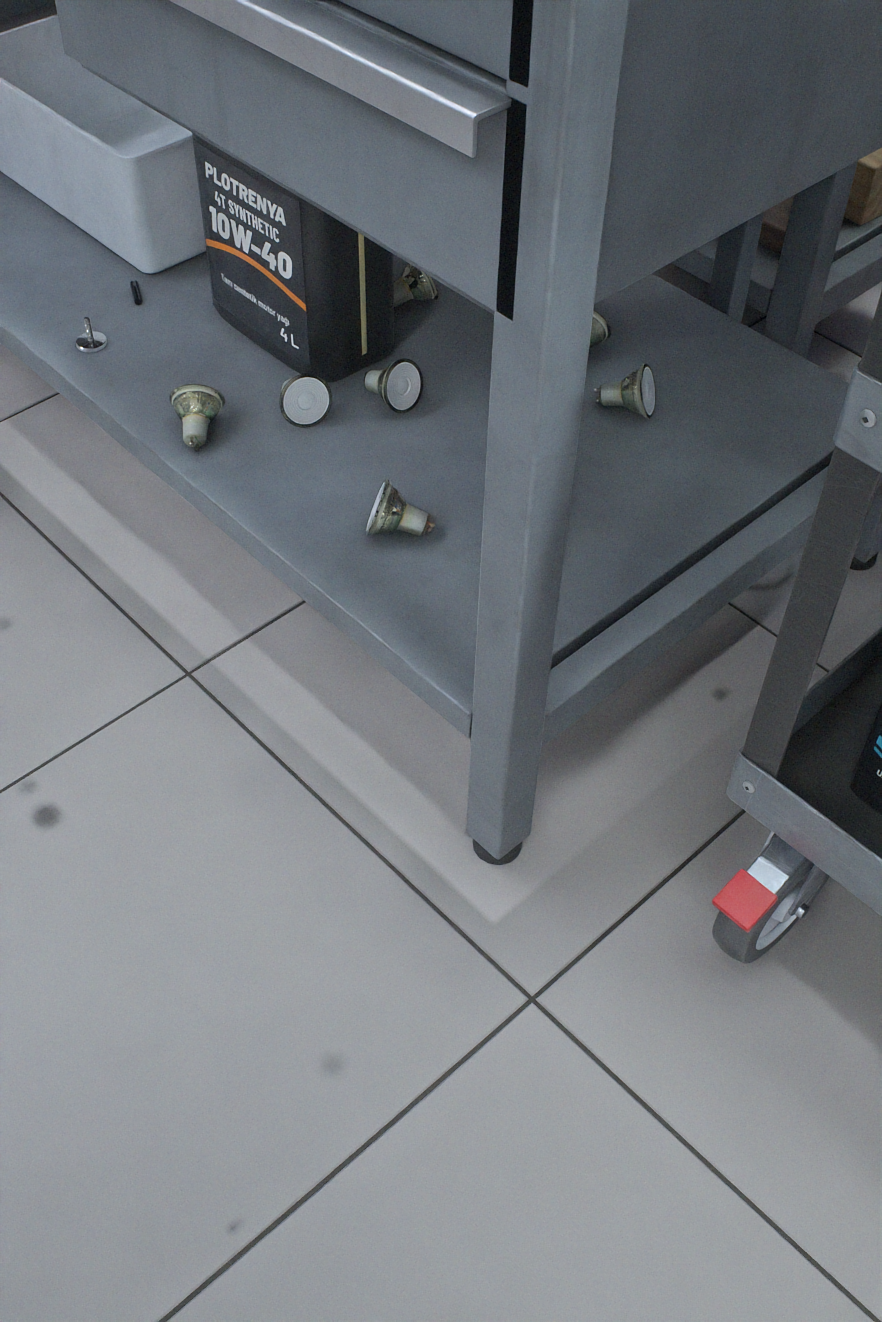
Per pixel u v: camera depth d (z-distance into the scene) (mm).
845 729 987
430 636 1036
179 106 847
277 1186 918
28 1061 975
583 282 693
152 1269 879
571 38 579
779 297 1365
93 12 866
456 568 1087
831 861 896
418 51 655
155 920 1057
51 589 1299
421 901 1073
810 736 982
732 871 1097
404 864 1096
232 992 1017
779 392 1253
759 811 929
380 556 1094
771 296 1373
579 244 671
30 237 1413
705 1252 893
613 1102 964
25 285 1351
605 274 739
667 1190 921
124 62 870
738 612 1295
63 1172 921
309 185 785
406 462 1174
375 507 1107
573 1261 888
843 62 786
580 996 1020
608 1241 897
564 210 646
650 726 1198
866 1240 899
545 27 585
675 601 1073
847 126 834
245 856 1099
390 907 1069
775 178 809
